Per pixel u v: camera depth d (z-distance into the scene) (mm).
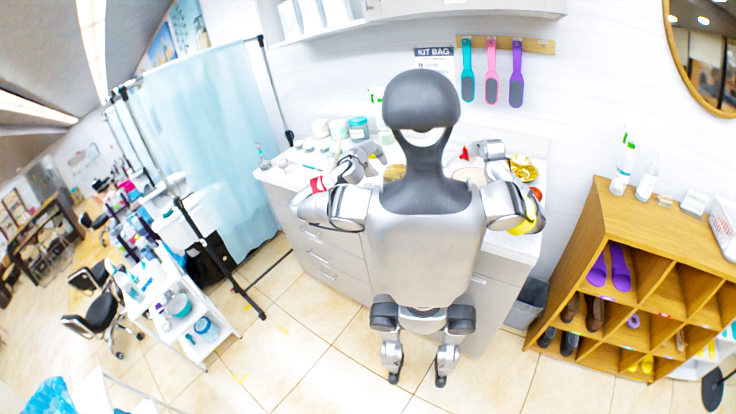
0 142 953
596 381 693
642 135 481
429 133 1076
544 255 1030
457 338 722
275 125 1787
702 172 307
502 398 850
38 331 1349
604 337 624
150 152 919
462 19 707
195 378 1169
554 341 924
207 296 1726
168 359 1276
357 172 575
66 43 958
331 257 1242
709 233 264
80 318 940
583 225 722
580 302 807
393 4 605
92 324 1090
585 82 557
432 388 996
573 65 556
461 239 374
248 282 1788
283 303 1589
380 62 1020
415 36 854
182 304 1188
